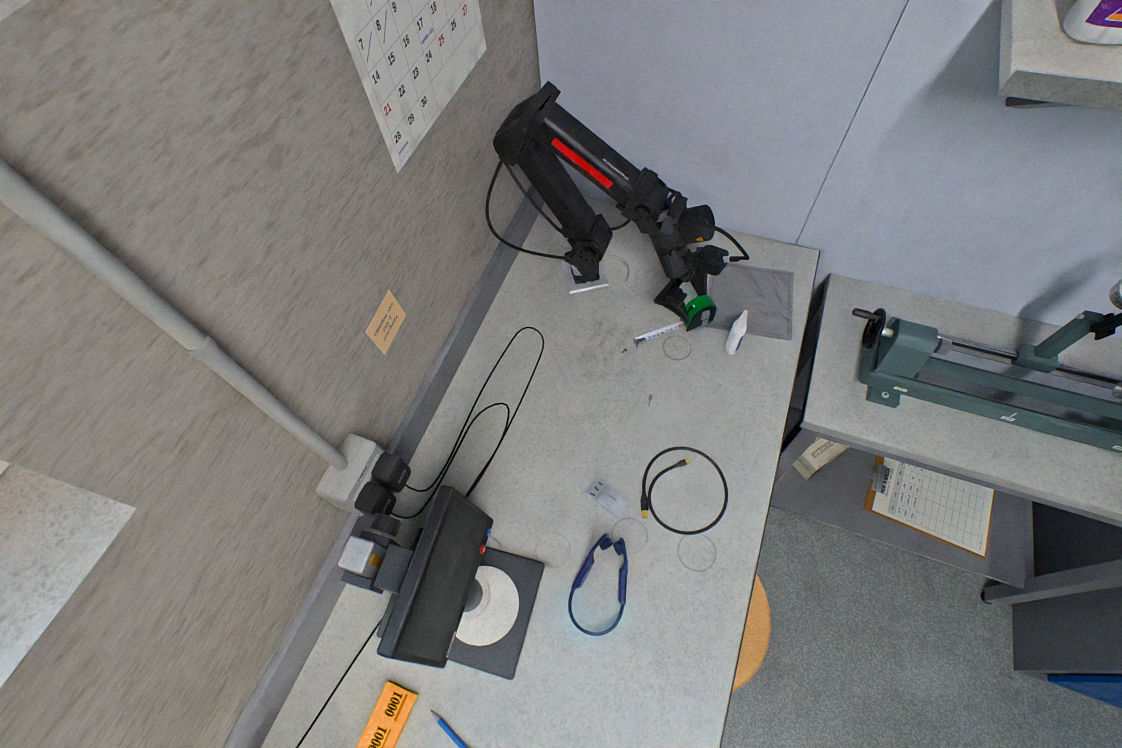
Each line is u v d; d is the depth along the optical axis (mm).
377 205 752
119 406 486
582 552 944
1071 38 682
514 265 1255
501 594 894
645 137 1170
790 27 896
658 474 995
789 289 1181
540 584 922
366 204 729
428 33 742
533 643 880
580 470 1014
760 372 1090
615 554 939
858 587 1695
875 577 1706
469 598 713
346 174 675
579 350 1138
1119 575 1230
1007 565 1525
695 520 959
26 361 410
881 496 1630
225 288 555
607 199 1359
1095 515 1071
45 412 432
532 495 997
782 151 1084
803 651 1620
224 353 557
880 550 1744
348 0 594
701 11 924
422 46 737
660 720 820
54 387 432
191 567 619
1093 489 1024
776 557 1751
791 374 1084
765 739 1523
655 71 1039
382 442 955
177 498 573
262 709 805
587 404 1078
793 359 1100
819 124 1012
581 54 1064
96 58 398
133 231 454
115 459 496
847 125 1004
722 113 1062
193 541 611
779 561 1745
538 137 918
